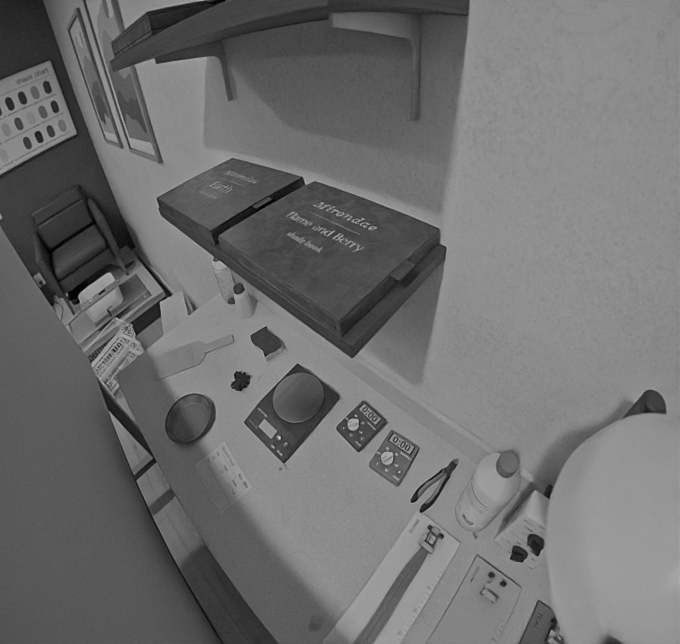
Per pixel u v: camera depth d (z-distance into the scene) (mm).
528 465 628
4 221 2011
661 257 285
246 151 757
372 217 519
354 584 578
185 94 818
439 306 590
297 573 596
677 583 101
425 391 760
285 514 681
